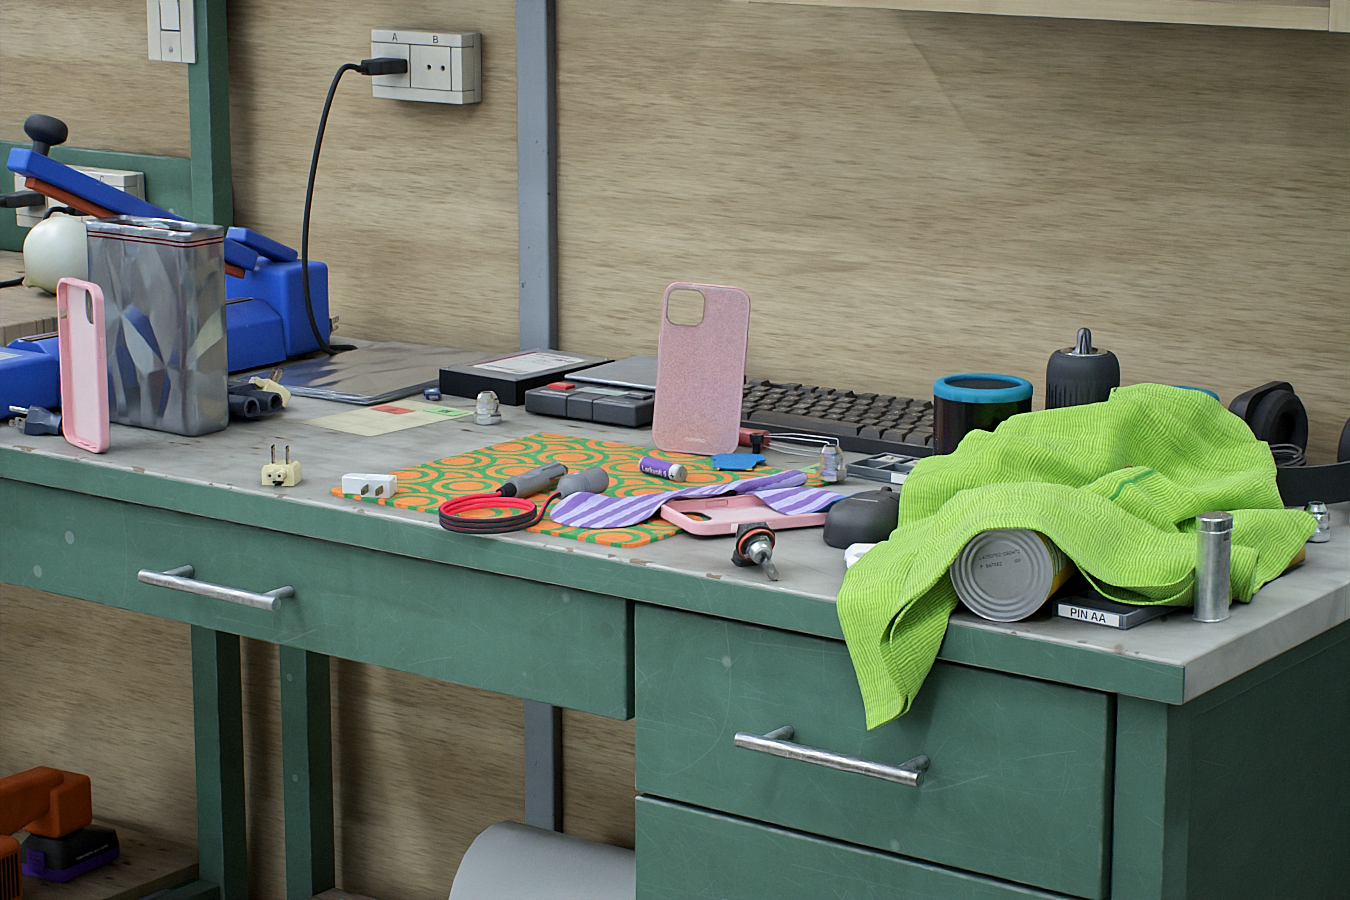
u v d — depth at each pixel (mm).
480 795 3331
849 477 2629
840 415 2778
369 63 3137
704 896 2377
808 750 2240
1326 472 2428
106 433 2714
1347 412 2639
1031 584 2160
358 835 3454
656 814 2392
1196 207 2691
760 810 2329
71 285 2739
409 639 2519
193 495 2624
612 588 2362
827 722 2277
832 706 2271
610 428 2831
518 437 2792
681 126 3013
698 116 2998
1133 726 2128
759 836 2334
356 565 2541
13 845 3331
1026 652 2145
